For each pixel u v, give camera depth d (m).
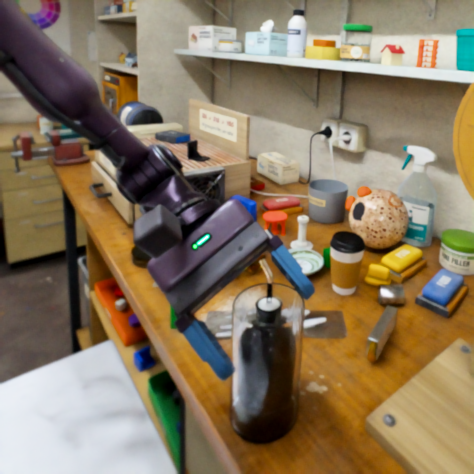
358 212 0.872
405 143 1.058
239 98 1.719
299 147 1.417
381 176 1.132
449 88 0.947
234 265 0.331
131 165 0.363
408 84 1.037
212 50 1.522
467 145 0.421
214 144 1.233
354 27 0.951
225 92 1.812
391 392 0.514
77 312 1.566
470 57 0.729
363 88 1.159
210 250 0.334
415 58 1.014
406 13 1.025
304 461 0.420
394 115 1.080
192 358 0.549
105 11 2.156
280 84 1.477
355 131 1.134
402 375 0.543
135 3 1.745
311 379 0.526
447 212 0.977
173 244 0.266
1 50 0.278
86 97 0.313
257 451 0.427
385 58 0.911
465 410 0.474
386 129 1.105
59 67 0.300
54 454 0.488
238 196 1.018
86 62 2.775
